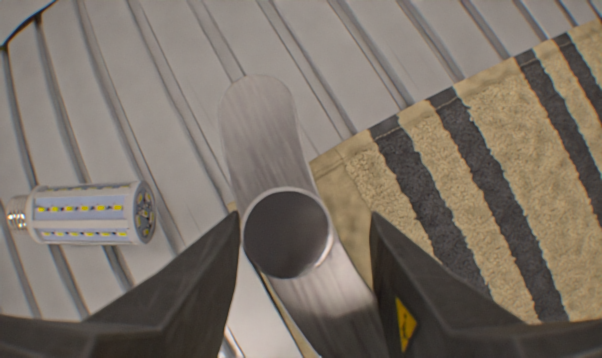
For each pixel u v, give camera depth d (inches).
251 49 10.64
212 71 10.62
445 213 9.65
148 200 9.76
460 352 2.60
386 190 9.81
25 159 10.92
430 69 10.30
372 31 10.52
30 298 10.38
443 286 3.36
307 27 10.63
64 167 10.54
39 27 11.84
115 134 10.56
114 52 10.91
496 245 9.47
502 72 10.02
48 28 11.25
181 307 3.19
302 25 10.65
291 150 4.79
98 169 10.46
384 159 9.90
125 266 10.56
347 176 9.90
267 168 4.78
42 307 10.07
